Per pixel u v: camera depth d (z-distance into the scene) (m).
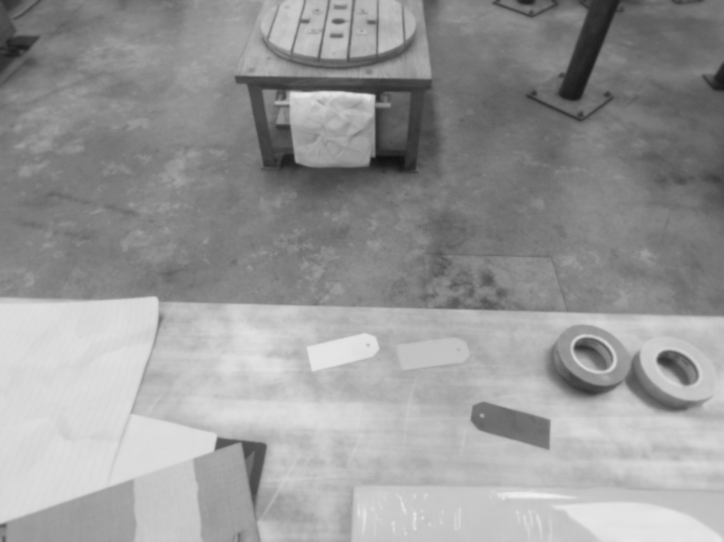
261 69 1.623
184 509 0.369
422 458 0.400
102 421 0.417
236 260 1.617
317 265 1.603
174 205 1.793
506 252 1.642
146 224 1.728
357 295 1.522
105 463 0.395
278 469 0.394
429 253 1.639
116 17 2.866
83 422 0.416
